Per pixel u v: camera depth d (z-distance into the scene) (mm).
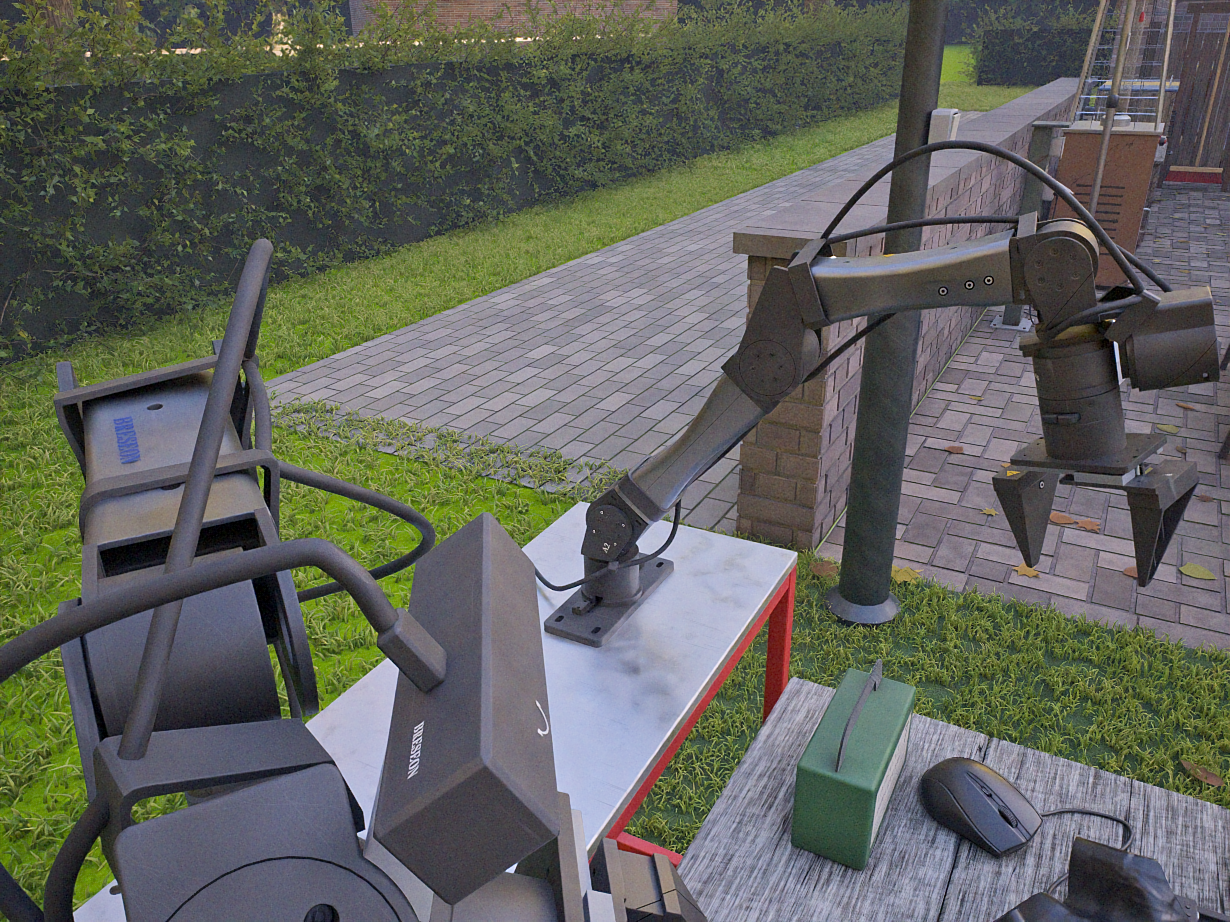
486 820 190
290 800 195
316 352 4490
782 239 2405
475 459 3355
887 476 2271
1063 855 808
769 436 2671
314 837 195
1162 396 3868
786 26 11694
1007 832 802
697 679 970
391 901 195
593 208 7893
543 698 234
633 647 1022
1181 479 762
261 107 5299
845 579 2432
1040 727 2072
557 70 7575
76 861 233
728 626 1055
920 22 1885
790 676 2227
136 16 4985
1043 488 864
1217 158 8252
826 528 2844
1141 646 2332
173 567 240
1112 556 2728
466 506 3005
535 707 225
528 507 3036
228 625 269
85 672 257
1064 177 5242
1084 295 736
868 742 806
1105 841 821
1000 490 856
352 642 2370
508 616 250
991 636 2380
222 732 253
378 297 5384
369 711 933
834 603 2466
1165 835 826
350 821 198
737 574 1154
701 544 1222
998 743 934
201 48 5461
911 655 2314
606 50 8203
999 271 760
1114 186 5142
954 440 3496
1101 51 19818
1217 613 2459
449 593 262
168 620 237
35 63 4212
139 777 224
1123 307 723
